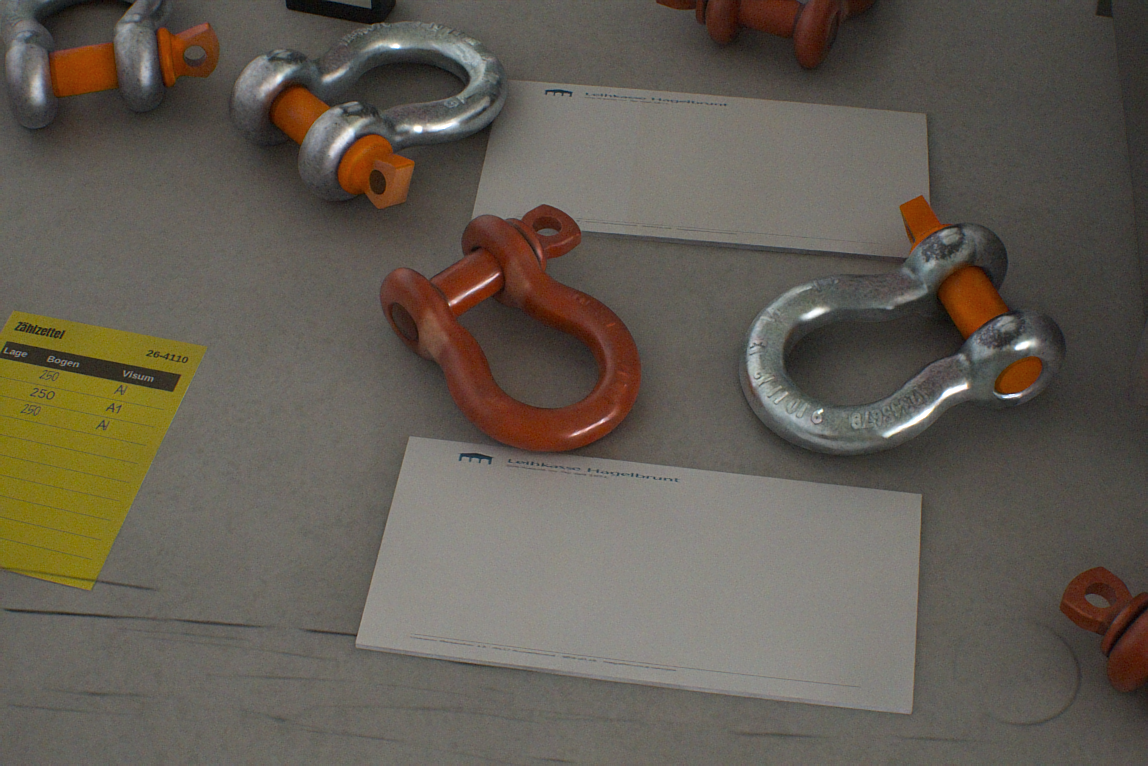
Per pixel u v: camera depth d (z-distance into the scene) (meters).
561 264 0.941
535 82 1.031
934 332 0.912
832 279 0.893
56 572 0.808
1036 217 0.968
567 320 0.885
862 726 0.762
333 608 0.799
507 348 0.902
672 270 0.938
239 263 0.939
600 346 0.877
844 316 0.894
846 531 0.826
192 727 0.757
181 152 0.996
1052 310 0.923
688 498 0.837
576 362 0.896
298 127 0.959
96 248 0.946
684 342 0.906
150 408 0.873
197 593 0.803
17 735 0.751
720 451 0.860
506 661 0.778
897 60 1.055
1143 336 0.798
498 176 0.979
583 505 0.834
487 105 0.989
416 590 0.802
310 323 0.912
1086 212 0.972
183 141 1.002
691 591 0.803
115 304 0.920
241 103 0.964
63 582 0.805
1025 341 0.841
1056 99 1.035
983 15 1.086
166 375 0.887
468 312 0.918
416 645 0.783
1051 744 0.755
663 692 0.773
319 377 0.888
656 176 0.980
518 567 0.811
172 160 0.992
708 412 0.876
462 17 1.076
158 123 1.013
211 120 1.014
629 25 1.072
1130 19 0.894
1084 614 0.764
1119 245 0.955
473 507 0.833
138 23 0.987
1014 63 1.056
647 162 0.987
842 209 0.965
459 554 0.815
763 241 0.948
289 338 0.905
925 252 0.883
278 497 0.840
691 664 0.778
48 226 0.957
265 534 0.825
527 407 0.849
